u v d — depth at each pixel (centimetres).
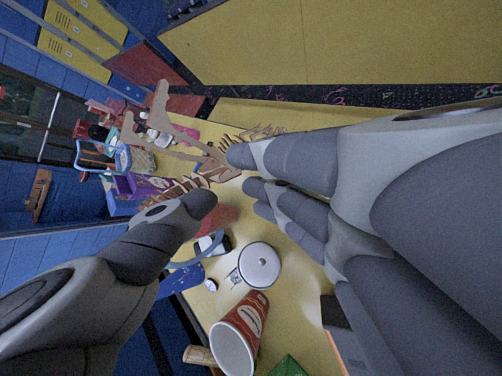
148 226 5.3
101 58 175.1
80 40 157.8
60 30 146.7
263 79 54.3
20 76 167.3
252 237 32.1
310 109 58.7
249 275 21.5
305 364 23.2
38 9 133.3
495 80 26.5
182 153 16.9
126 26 172.7
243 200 35.1
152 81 115.1
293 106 63.0
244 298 26.9
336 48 32.7
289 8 29.2
